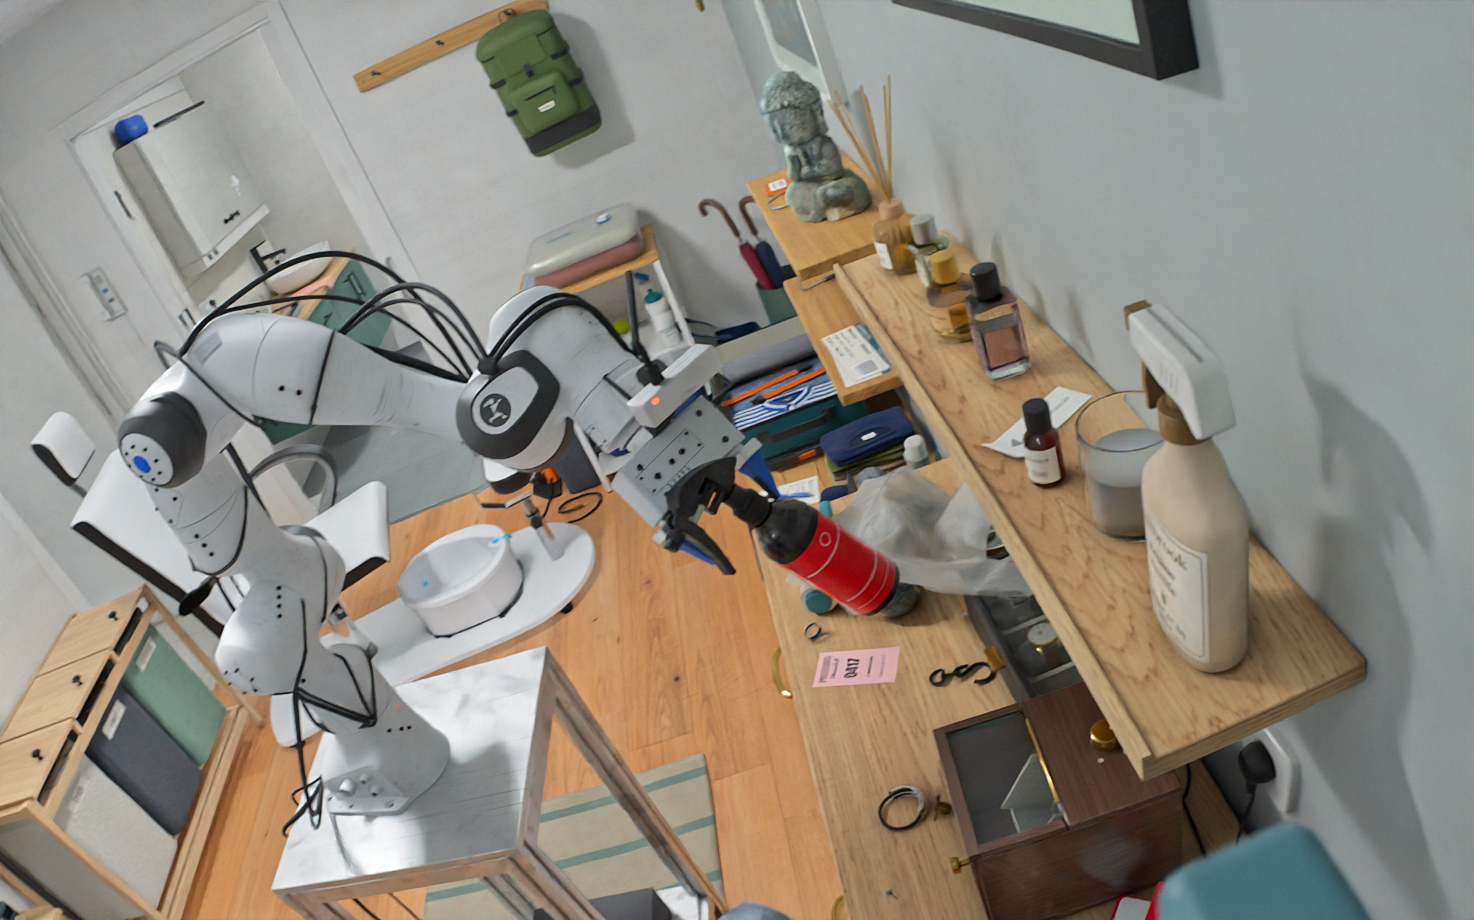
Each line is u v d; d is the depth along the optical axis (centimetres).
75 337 328.7
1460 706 43.3
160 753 256.9
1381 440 44.9
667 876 207.9
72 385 334.6
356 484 446.9
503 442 88.7
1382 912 58.4
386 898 228.4
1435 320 37.0
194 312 418.4
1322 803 65.7
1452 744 44.9
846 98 160.5
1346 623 54.8
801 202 158.4
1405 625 47.5
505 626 299.8
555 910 125.0
